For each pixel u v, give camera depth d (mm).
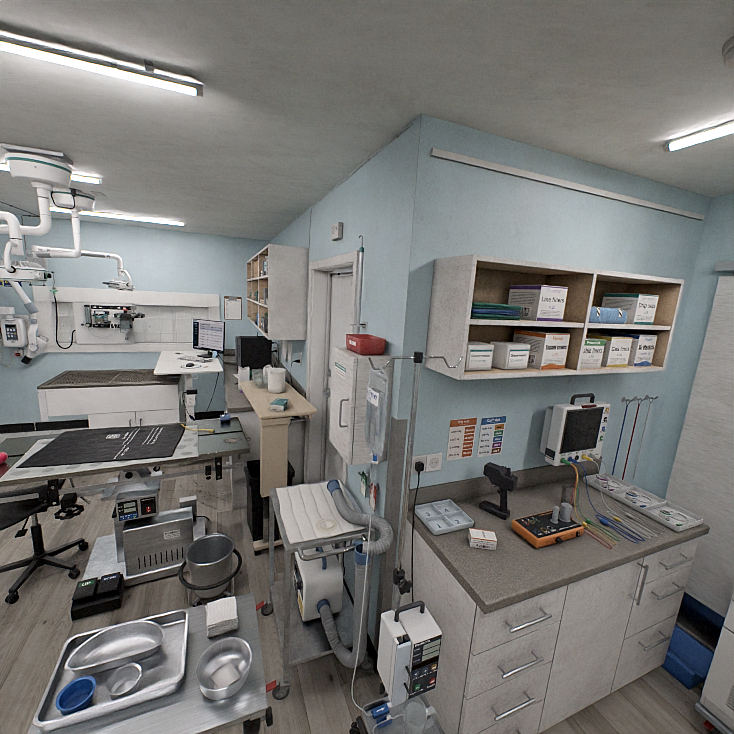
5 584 2170
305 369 3096
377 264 1668
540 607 1300
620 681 1670
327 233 2400
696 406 2042
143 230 4341
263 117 1385
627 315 1676
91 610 1976
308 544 1527
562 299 1452
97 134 1635
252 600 1085
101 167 2113
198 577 2019
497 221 1503
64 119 1497
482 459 1754
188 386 3551
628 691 1767
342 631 1786
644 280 1622
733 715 1484
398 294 1482
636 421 2175
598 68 986
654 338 1739
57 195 2687
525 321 1364
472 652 1216
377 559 1744
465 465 1719
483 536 1405
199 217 3504
